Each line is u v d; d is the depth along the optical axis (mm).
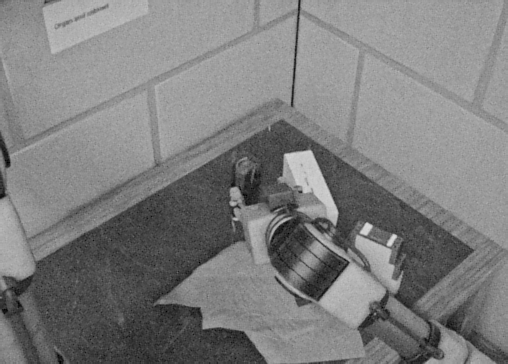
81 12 972
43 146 1054
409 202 1172
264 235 873
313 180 1115
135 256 1078
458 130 1155
